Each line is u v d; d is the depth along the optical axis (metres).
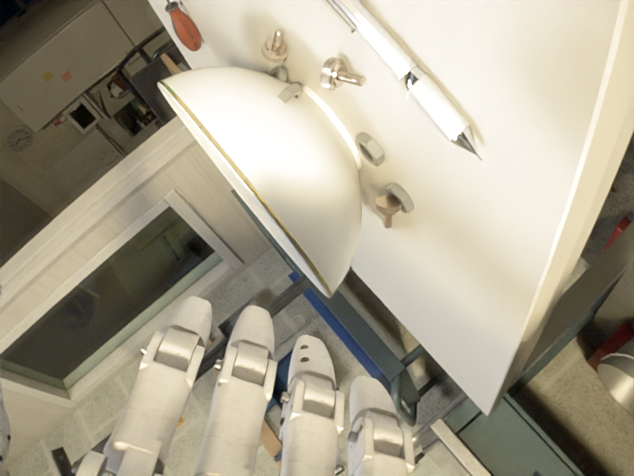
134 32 4.182
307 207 0.346
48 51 3.800
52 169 4.905
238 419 0.119
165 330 0.142
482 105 0.211
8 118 4.564
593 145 0.172
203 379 2.035
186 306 0.155
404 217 0.440
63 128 5.043
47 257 1.485
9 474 2.054
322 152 0.363
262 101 0.352
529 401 1.677
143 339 2.080
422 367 1.834
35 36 3.862
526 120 0.190
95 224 1.559
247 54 0.507
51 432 2.102
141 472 0.097
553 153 0.189
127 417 0.108
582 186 0.199
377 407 0.143
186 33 0.619
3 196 4.647
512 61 0.172
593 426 1.577
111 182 1.520
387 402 0.148
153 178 1.575
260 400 0.128
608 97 0.149
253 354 0.144
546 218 0.229
